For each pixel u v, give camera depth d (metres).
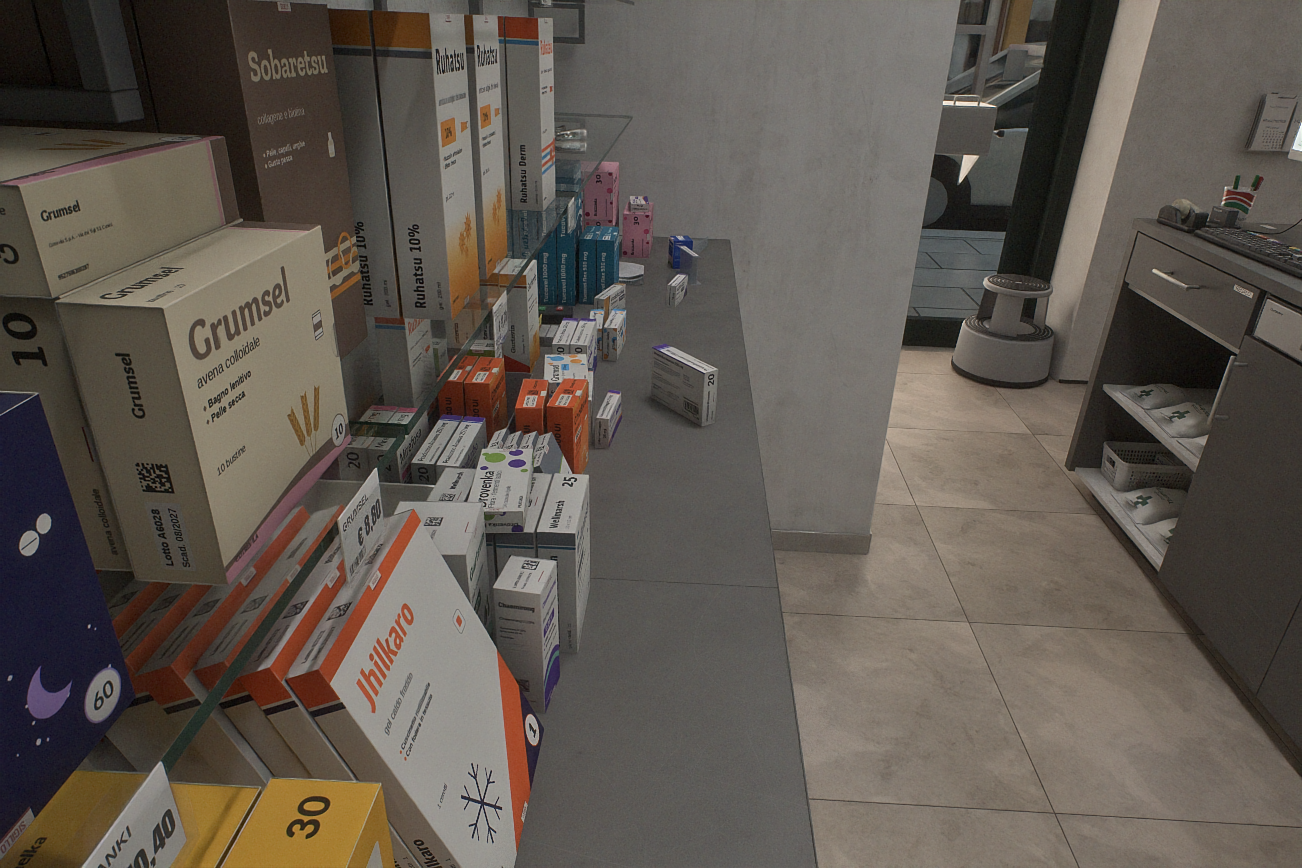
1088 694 1.989
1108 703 1.964
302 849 0.325
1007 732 1.872
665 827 0.557
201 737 0.424
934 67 1.901
